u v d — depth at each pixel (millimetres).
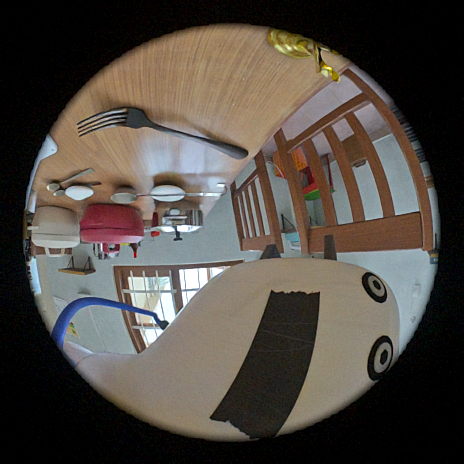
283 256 1212
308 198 1287
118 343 640
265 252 62
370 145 152
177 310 959
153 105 71
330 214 310
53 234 147
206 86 64
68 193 119
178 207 323
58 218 165
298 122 751
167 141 126
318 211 1378
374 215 737
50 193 99
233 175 235
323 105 514
